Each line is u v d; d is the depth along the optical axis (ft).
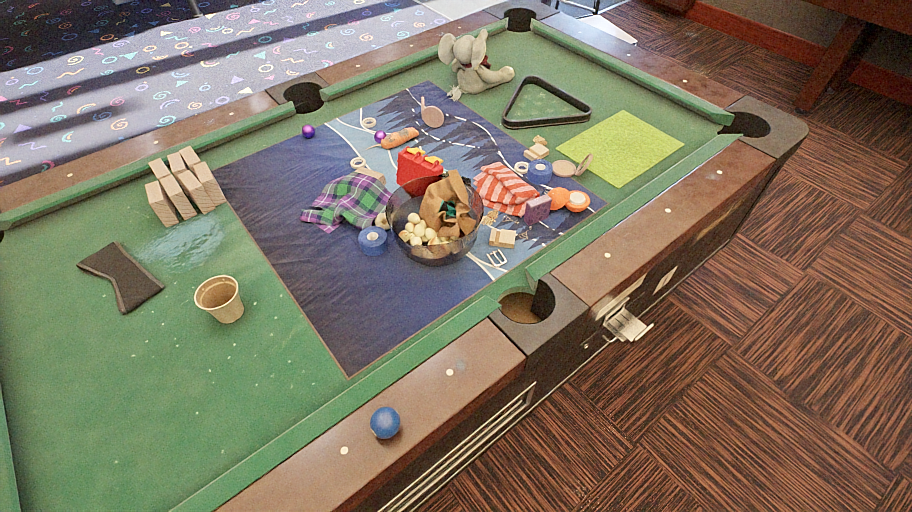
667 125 5.051
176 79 10.648
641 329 4.189
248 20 12.576
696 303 6.526
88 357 3.352
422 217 3.990
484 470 5.156
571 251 3.746
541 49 6.181
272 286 3.737
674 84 5.319
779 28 10.738
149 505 2.725
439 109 4.911
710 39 11.498
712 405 5.588
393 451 2.767
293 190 4.462
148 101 10.073
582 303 3.413
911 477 5.040
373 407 2.941
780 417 5.482
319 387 3.180
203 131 4.870
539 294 3.694
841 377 5.789
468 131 5.027
